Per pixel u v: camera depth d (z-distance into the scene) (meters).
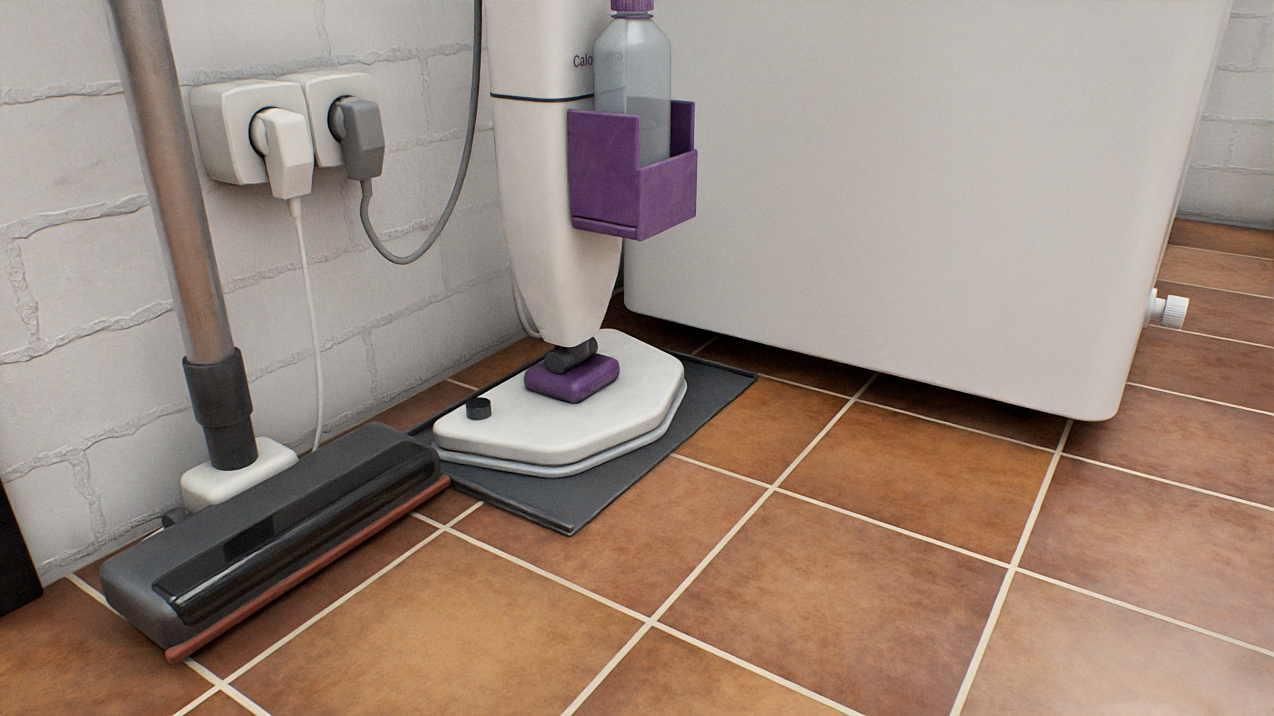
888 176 0.779
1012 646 0.569
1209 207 1.489
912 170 0.765
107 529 0.660
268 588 0.599
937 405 0.880
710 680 0.543
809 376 0.943
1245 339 1.030
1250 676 0.543
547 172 0.705
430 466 0.710
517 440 0.753
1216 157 1.457
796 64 0.788
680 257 0.939
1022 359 0.771
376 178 0.800
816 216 0.832
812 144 0.808
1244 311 1.113
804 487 0.743
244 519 0.619
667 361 0.901
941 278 0.786
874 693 0.533
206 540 0.596
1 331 0.566
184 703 0.528
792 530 0.687
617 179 0.678
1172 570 0.639
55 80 0.558
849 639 0.576
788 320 0.892
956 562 0.649
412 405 0.885
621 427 0.778
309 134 0.680
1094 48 0.654
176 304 0.597
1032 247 0.732
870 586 0.625
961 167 0.740
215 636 0.567
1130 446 0.803
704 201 0.896
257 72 0.676
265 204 0.709
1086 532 0.682
